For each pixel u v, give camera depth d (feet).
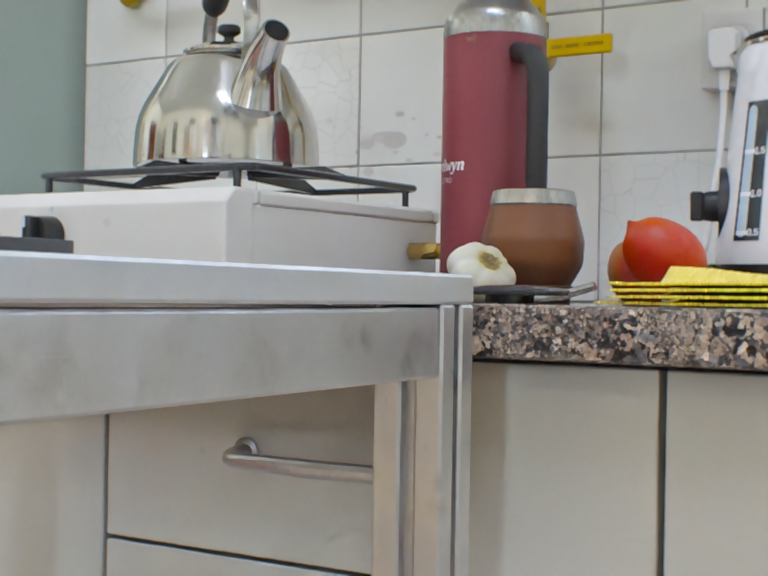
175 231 3.565
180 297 1.621
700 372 2.375
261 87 3.981
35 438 3.308
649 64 4.423
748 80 3.507
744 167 3.471
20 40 5.551
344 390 2.796
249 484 2.934
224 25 4.243
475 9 3.816
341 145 5.107
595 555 2.480
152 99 4.123
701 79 4.190
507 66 3.791
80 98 5.833
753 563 2.317
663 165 4.393
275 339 1.827
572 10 4.581
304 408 2.853
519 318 2.425
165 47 5.611
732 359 2.207
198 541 3.013
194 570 3.019
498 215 3.483
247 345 1.766
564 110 4.592
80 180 4.230
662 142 4.396
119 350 1.530
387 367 2.124
